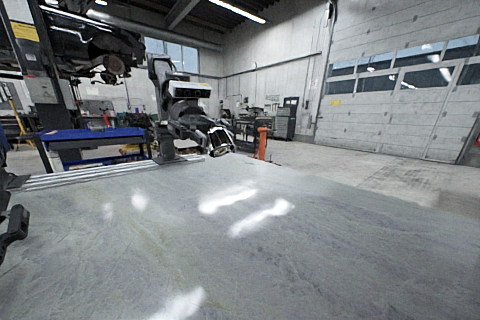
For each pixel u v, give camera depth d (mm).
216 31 8855
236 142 5170
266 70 7487
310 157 4452
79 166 1656
